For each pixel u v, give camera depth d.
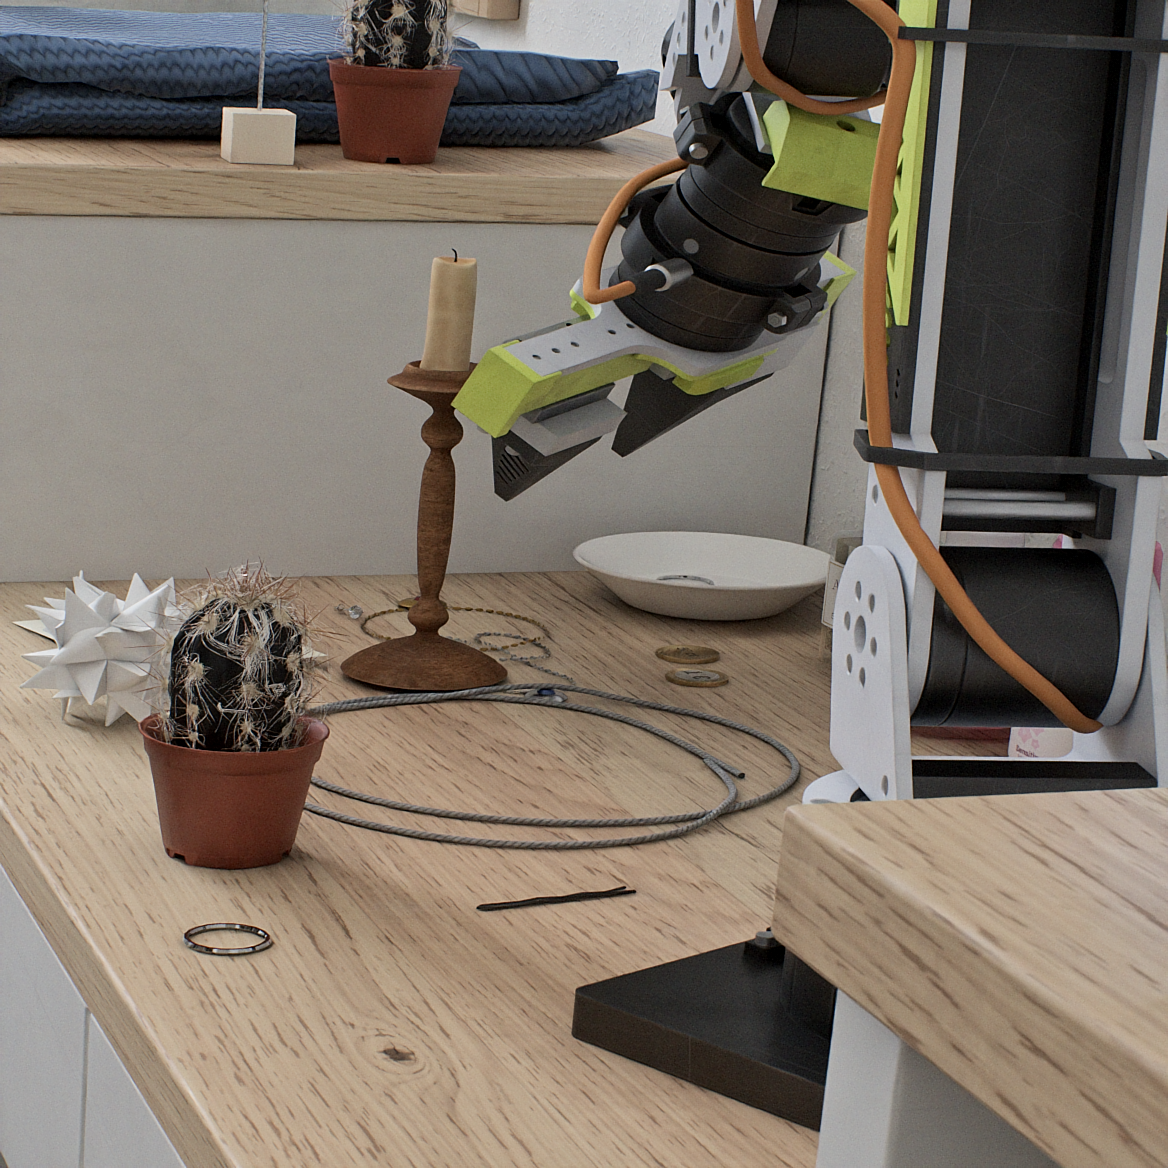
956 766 0.793
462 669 1.175
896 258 0.795
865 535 0.836
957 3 0.775
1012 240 0.822
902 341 0.793
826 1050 0.801
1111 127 0.812
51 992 0.951
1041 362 0.830
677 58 1.075
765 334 1.126
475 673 1.176
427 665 1.172
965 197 0.817
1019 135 0.816
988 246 0.821
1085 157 0.820
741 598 1.289
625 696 1.171
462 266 1.137
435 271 1.140
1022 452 0.835
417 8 1.316
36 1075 0.978
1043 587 0.801
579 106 1.434
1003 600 0.797
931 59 0.777
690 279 1.073
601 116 1.436
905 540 0.787
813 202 1.049
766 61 0.998
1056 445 0.836
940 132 0.781
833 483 1.399
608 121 1.442
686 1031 0.809
